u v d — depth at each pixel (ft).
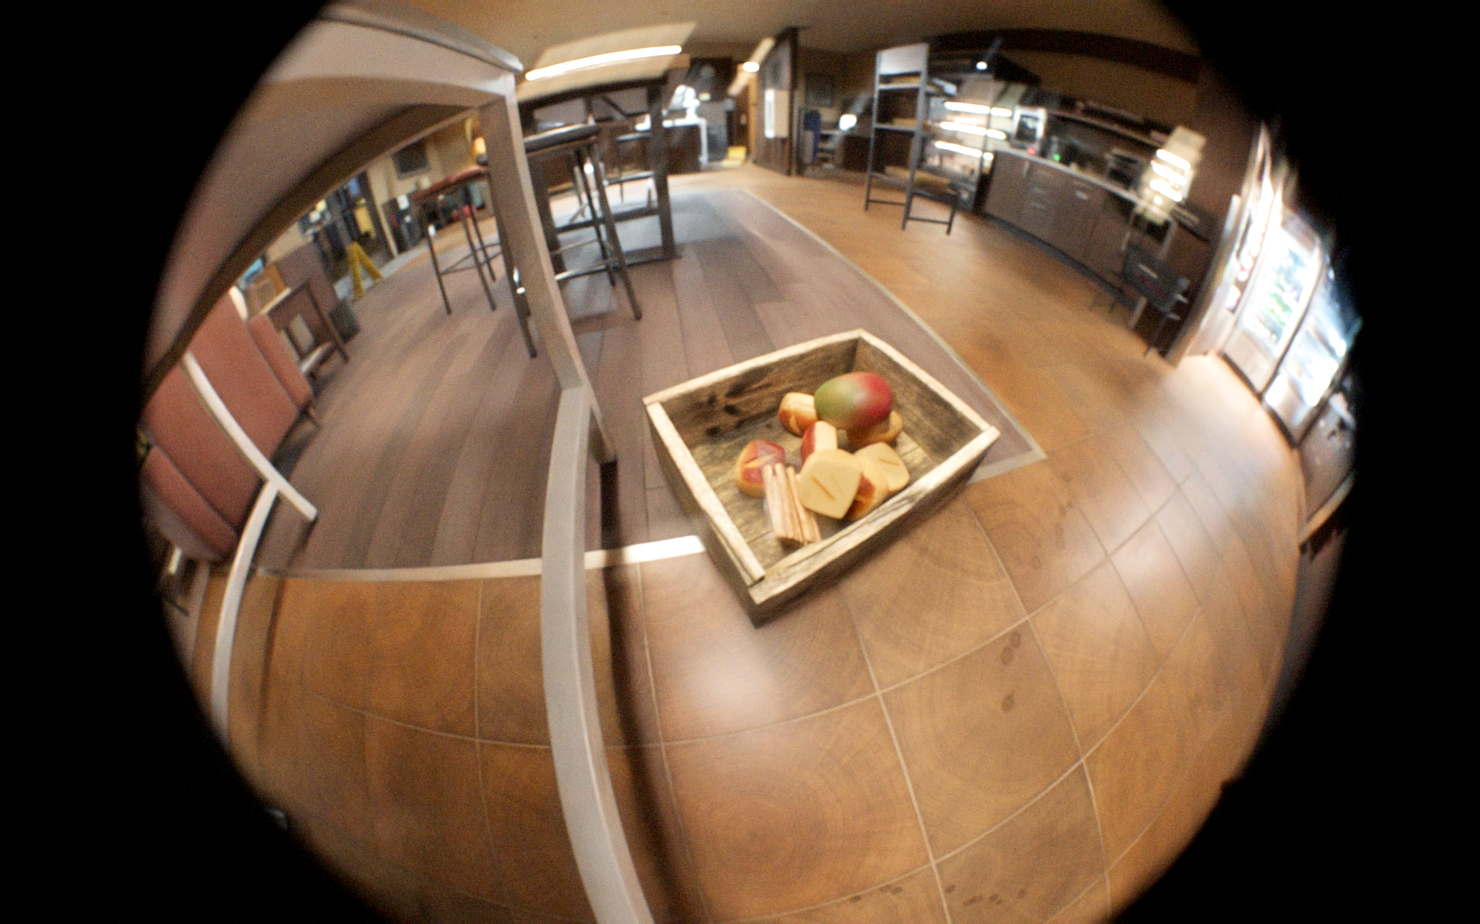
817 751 1.216
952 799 0.939
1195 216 2.051
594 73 2.440
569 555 1.166
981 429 1.816
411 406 2.890
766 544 1.900
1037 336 3.737
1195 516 1.714
